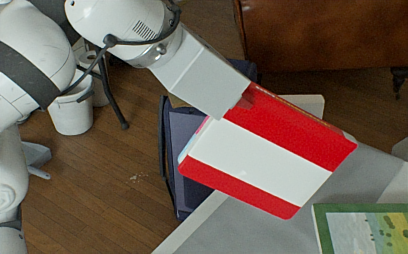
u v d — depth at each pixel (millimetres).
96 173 2047
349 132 2210
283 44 2114
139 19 528
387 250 814
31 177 2036
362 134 2198
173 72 568
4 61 506
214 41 2818
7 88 514
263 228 874
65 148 2165
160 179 2014
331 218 865
